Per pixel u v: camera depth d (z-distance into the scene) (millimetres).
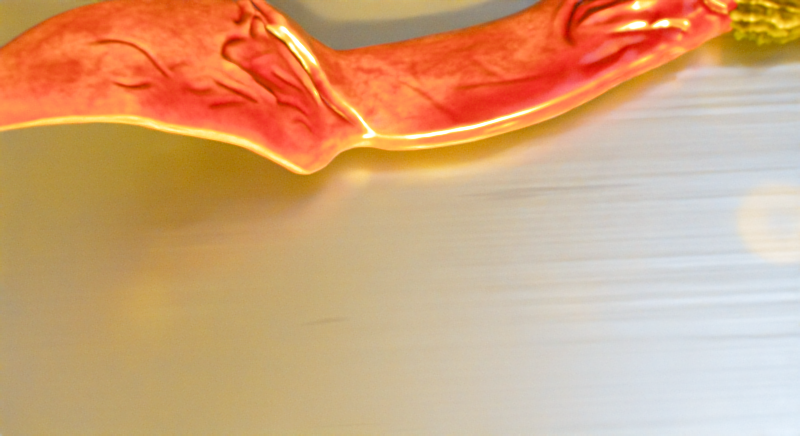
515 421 142
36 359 144
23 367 144
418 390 143
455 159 149
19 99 124
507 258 146
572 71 145
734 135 149
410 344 144
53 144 150
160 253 147
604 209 147
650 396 142
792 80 151
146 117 130
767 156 149
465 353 144
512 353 144
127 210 148
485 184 148
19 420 142
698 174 148
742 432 141
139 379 143
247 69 138
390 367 143
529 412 142
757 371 143
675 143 149
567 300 145
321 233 147
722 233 147
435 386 143
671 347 144
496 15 153
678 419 142
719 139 149
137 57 131
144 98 130
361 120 144
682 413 142
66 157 149
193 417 142
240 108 136
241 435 142
